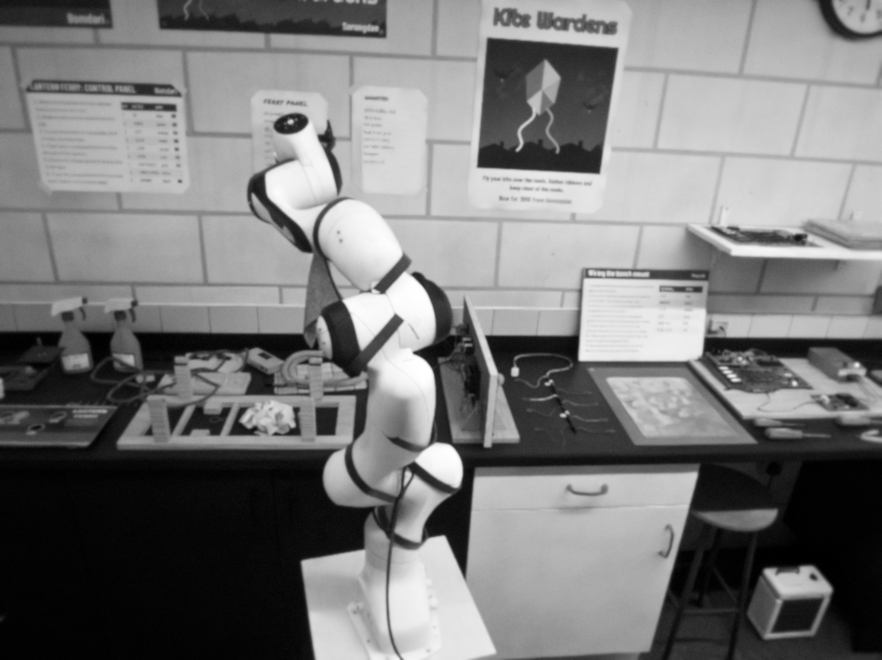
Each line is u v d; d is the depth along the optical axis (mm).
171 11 1603
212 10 1611
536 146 1828
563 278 2006
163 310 1928
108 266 1865
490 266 1970
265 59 1674
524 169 1853
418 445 1021
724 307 2098
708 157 1885
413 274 1026
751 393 1864
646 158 1871
